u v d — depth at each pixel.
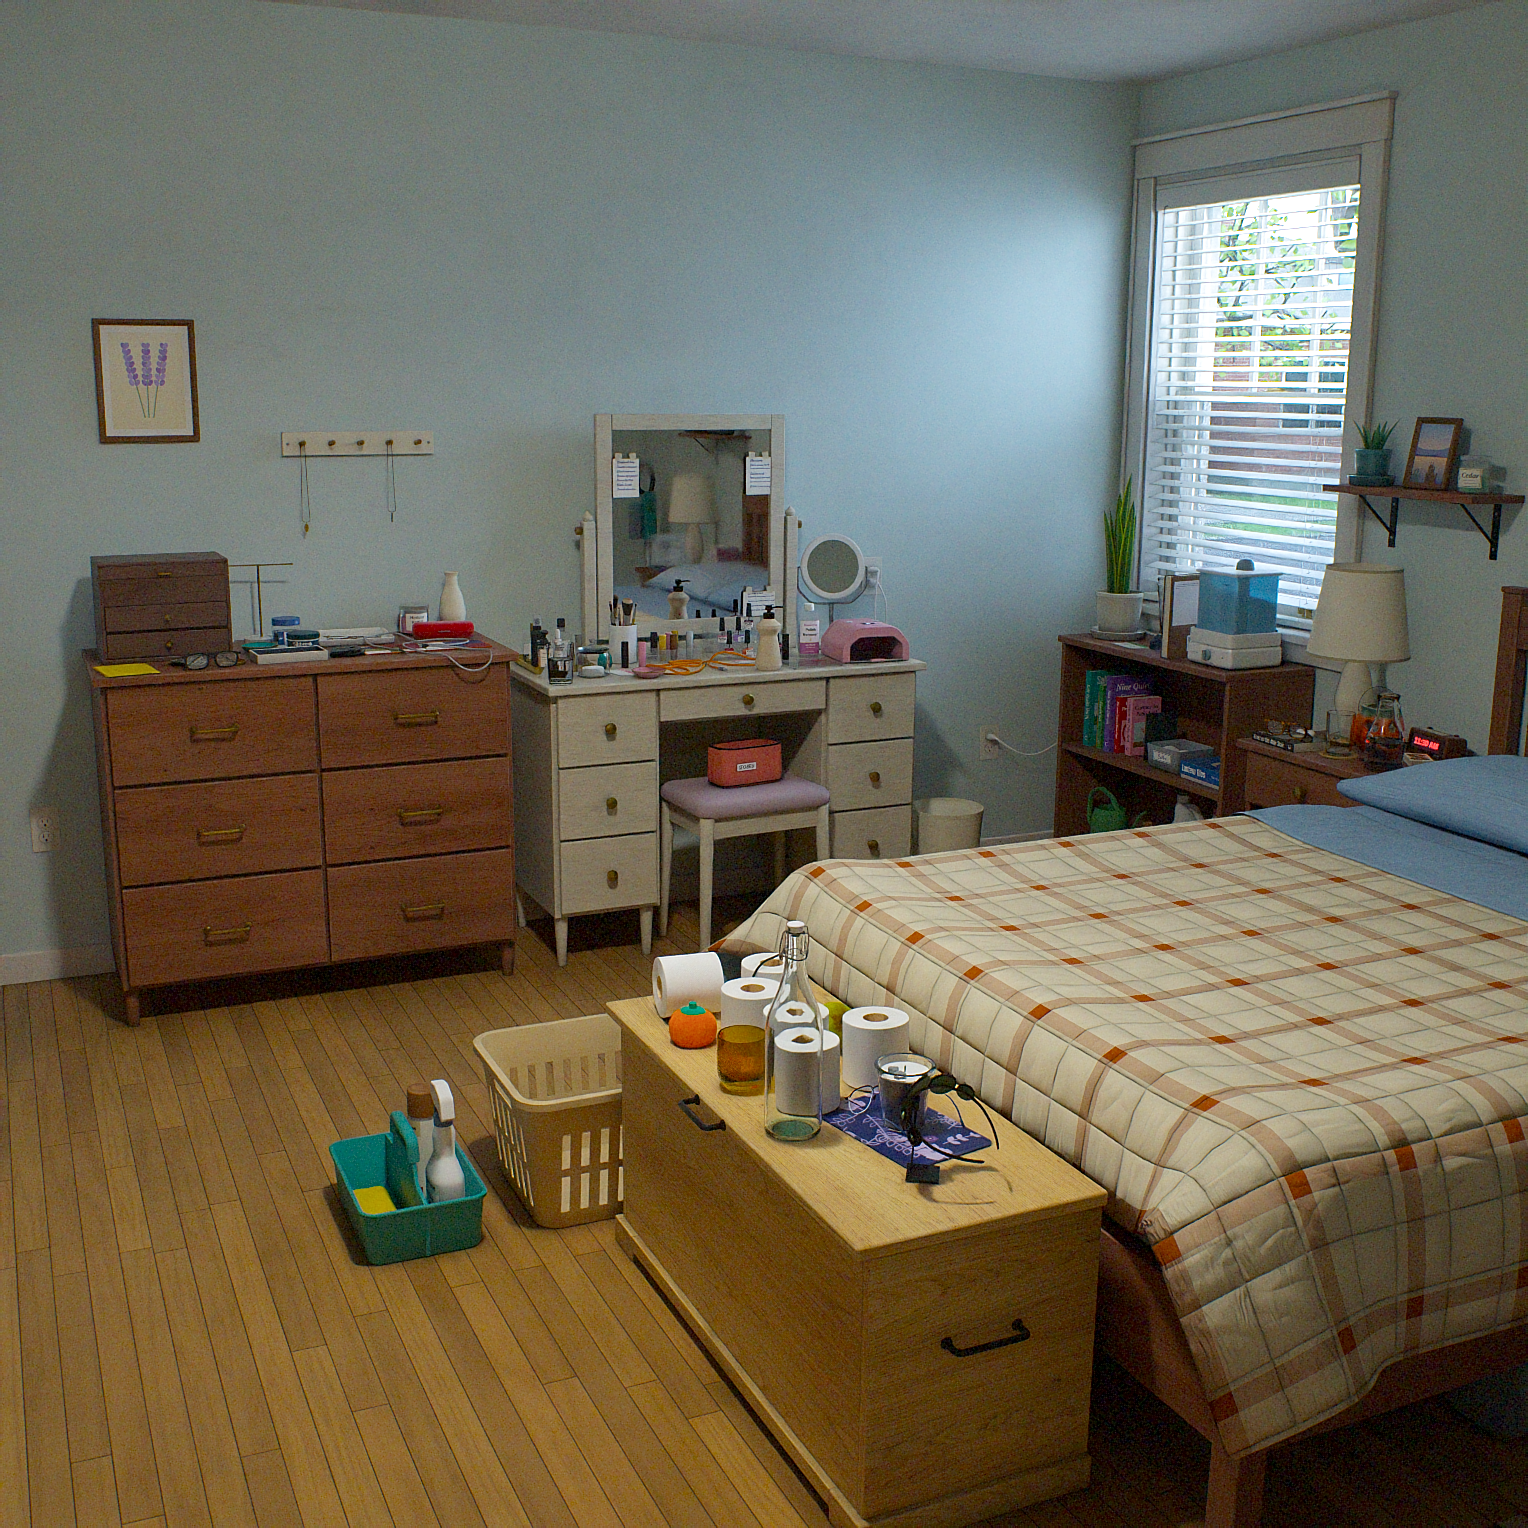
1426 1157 2.155
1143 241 5.206
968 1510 2.273
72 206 4.006
